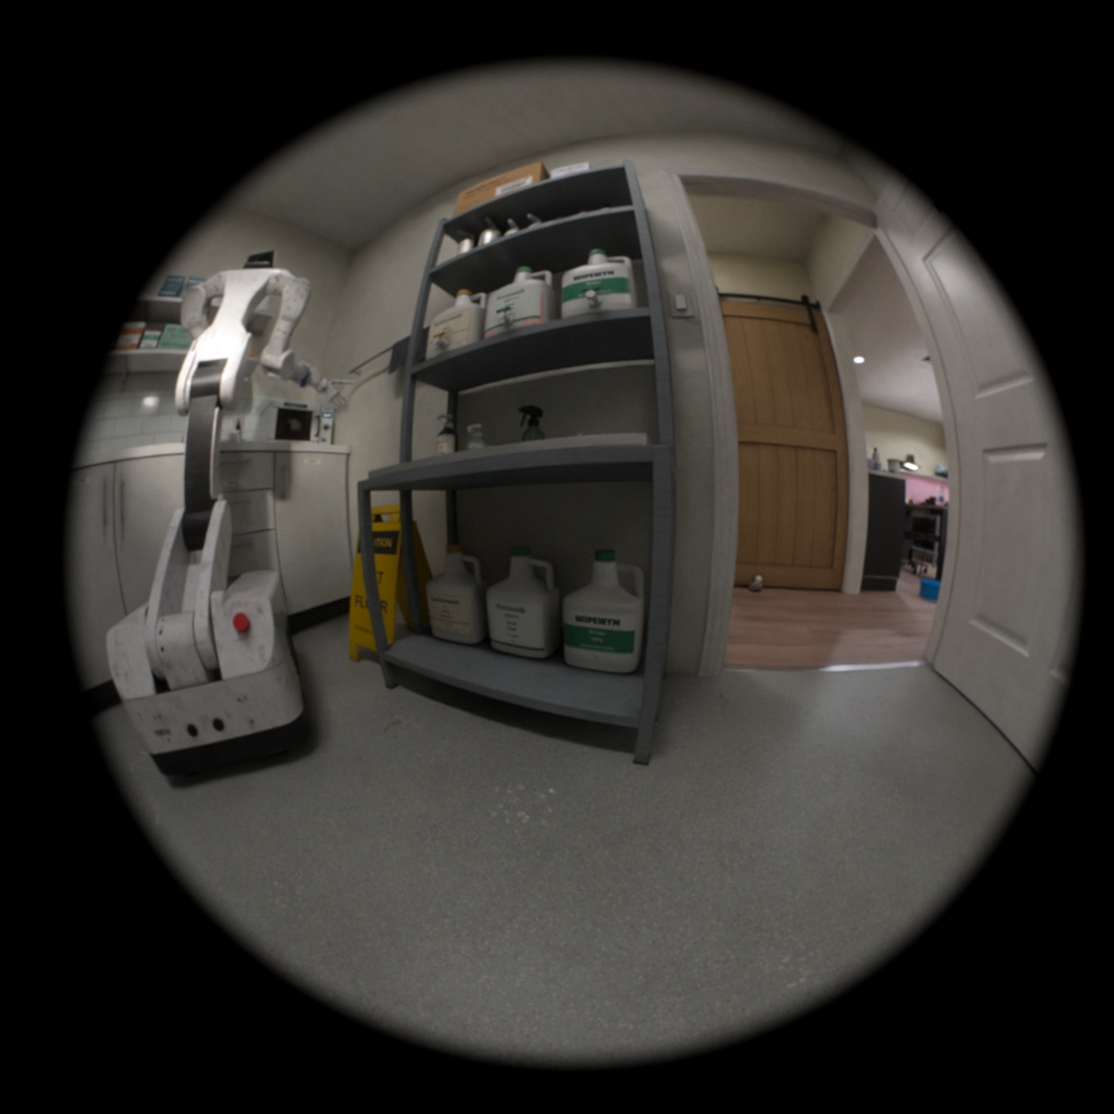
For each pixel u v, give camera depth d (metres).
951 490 0.547
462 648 0.849
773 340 1.524
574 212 0.666
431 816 0.400
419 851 0.318
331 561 1.257
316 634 1.116
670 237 0.656
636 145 0.492
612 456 0.483
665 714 0.734
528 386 0.940
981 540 0.384
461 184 0.803
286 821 0.263
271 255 0.312
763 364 1.600
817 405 1.525
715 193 0.578
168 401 0.422
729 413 0.751
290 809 0.294
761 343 1.563
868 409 3.555
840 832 0.261
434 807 0.423
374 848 0.295
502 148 0.567
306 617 1.171
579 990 0.108
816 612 1.356
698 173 0.487
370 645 0.909
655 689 0.526
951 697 0.413
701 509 0.842
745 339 1.601
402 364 1.017
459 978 0.107
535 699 0.620
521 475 0.668
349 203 0.636
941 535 1.526
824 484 1.621
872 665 0.753
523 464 0.535
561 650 0.854
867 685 0.660
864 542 1.527
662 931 0.195
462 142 0.455
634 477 0.734
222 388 0.373
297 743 0.431
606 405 0.874
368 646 0.912
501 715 0.742
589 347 0.724
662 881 0.285
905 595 1.432
